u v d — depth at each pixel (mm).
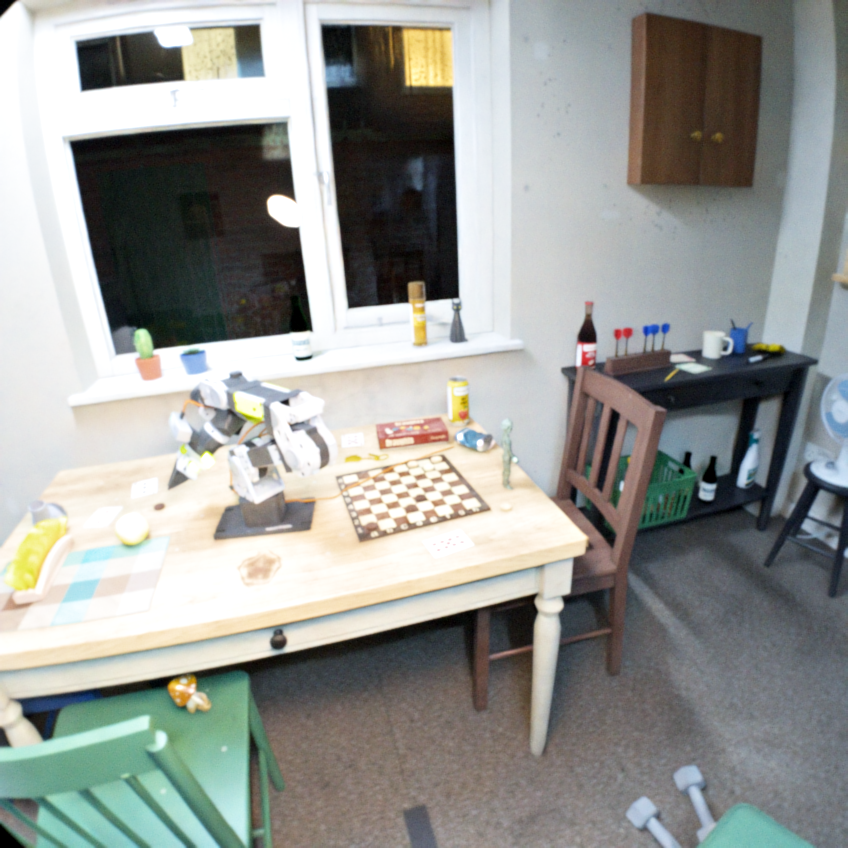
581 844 1108
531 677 1588
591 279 1815
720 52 1552
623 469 2131
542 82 1517
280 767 1327
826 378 2013
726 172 1725
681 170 1675
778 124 1792
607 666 1582
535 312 1802
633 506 1312
